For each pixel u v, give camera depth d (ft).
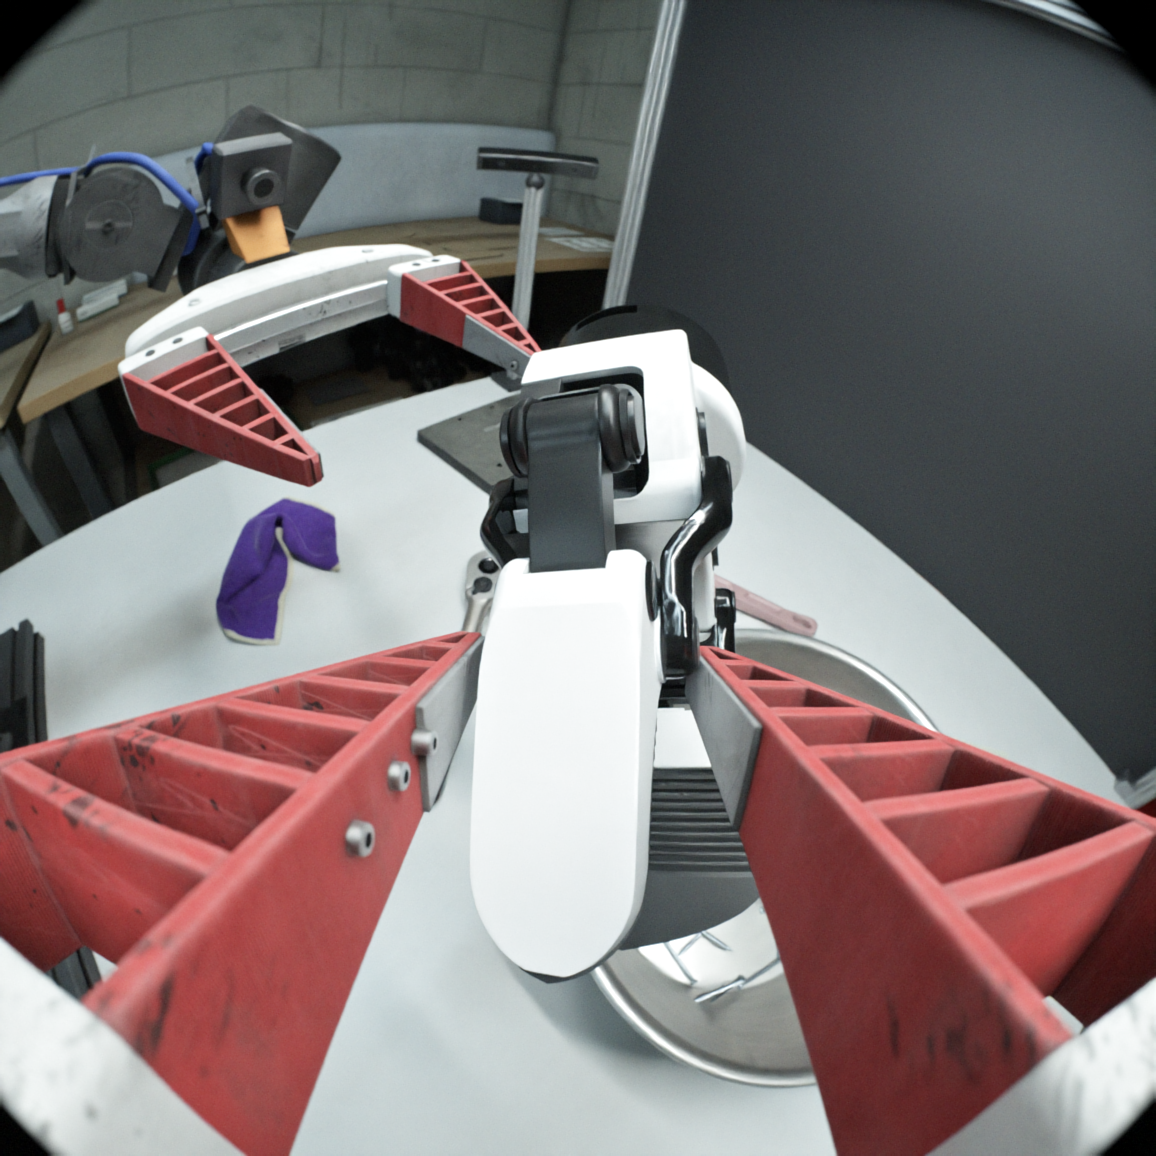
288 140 0.471
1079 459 1.296
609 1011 0.900
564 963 0.193
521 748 0.231
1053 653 1.633
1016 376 1.390
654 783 0.410
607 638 0.236
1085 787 1.386
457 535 1.832
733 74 1.531
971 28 0.677
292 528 1.592
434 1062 0.764
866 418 2.030
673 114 1.887
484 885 0.215
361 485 1.951
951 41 0.779
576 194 4.437
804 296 1.978
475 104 3.491
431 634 1.532
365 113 2.972
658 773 0.411
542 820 0.218
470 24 2.728
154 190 0.432
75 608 1.314
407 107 3.150
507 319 0.641
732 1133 0.685
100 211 0.387
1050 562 1.543
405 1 2.234
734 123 1.705
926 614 1.938
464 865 1.097
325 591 1.575
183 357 0.457
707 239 2.196
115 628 1.309
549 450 0.274
